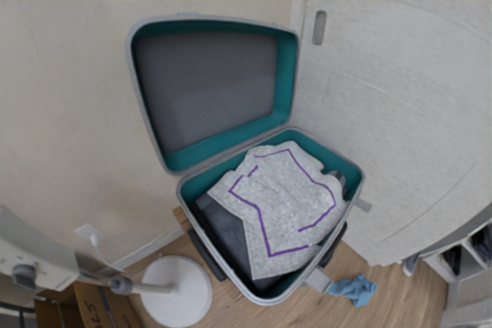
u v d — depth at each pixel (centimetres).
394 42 23.8
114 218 42.2
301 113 65.4
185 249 70.9
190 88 35.8
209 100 41.2
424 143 27.7
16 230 5.1
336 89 47.7
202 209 38.5
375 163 45.7
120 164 36.0
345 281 50.9
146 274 55.8
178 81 32.9
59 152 21.7
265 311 49.0
